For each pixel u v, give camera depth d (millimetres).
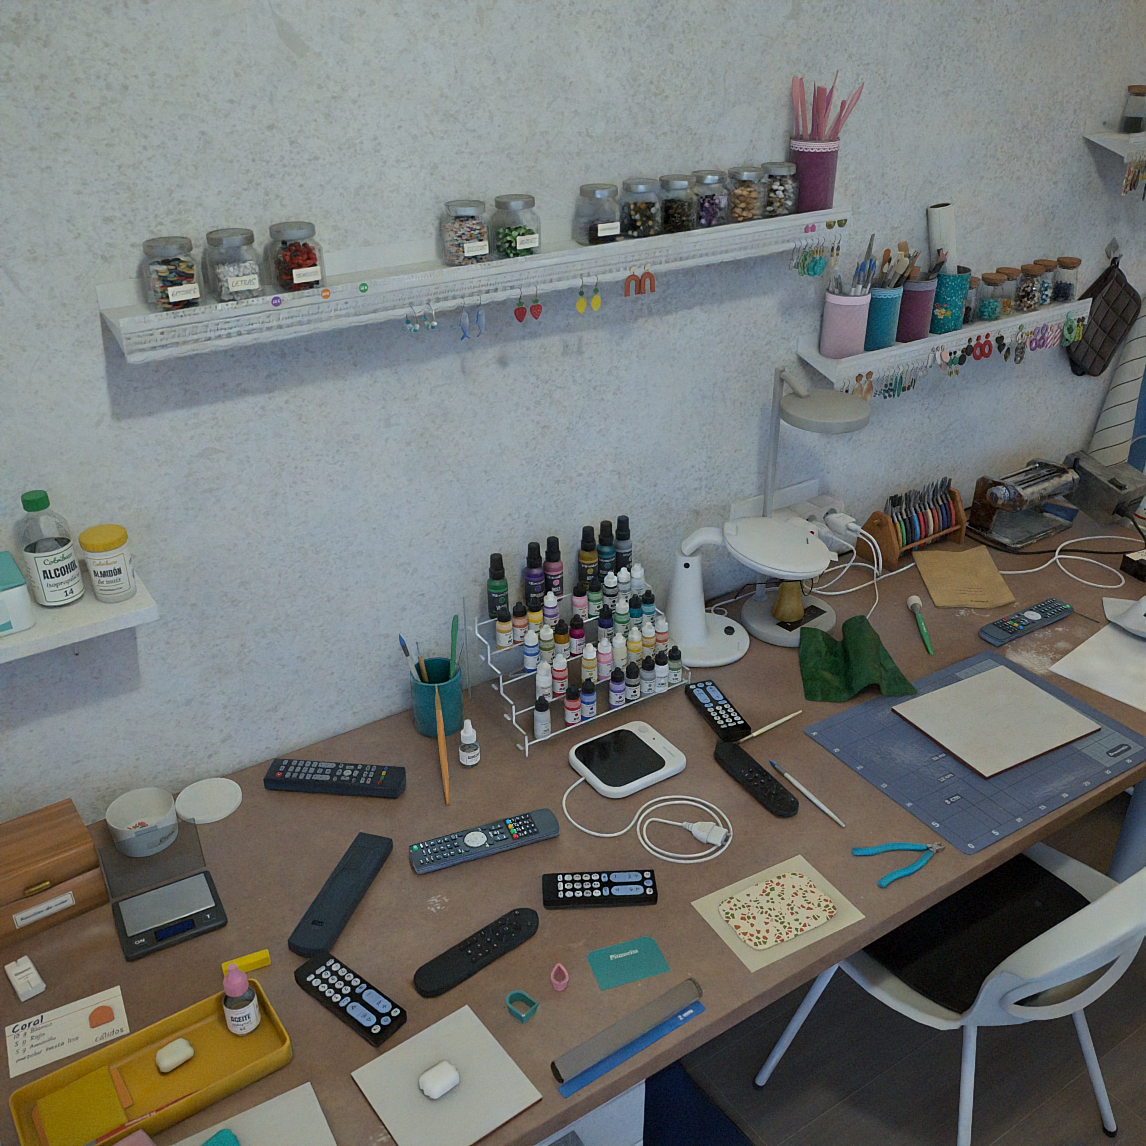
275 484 1527
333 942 1366
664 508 1957
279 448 1509
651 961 1346
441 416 1629
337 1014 1272
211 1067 1218
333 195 1408
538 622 1749
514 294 1497
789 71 1720
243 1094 1192
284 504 1547
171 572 1496
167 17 1226
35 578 1322
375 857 1476
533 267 1496
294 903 1434
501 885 1460
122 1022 1274
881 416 2182
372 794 1608
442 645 1807
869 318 1953
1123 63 2149
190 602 1529
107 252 1290
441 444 1649
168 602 1511
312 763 1647
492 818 1574
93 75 1210
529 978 1326
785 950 1360
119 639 1494
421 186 1467
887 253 1953
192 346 1289
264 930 1394
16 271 1246
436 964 1327
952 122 1959
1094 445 2604
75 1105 1173
